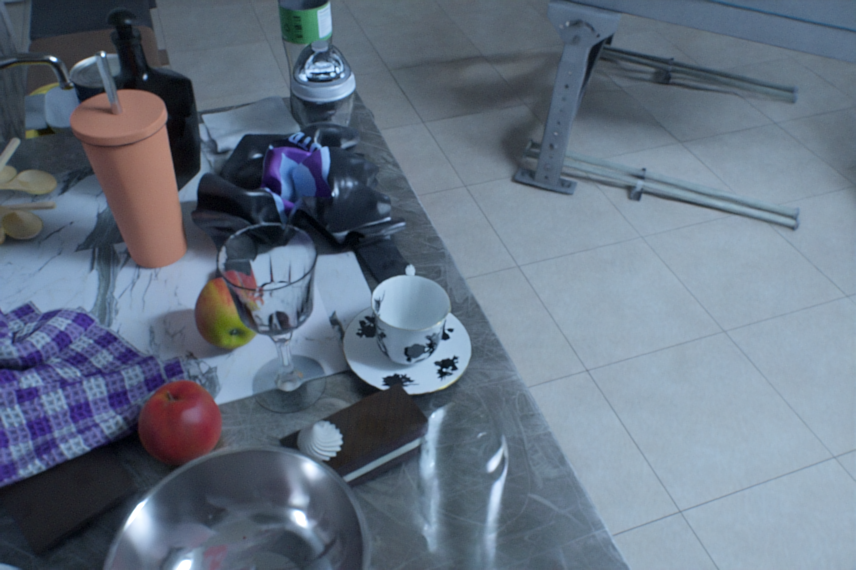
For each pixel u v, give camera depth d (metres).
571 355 1.950
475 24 3.396
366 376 0.711
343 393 0.720
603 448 1.742
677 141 2.710
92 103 0.748
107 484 0.629
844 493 1.667
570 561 0.600
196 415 0.626
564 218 2.371
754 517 1.620
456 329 0.768
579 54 2.135
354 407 0.657
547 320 2.041
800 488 1.674
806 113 2.871
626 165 2.593
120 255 0.855
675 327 2.031
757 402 1.848
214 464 0.580
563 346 1.973
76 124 0.719
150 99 0.755
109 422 0.649
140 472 0.652
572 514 0.630
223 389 0.717
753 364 1.940
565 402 1.838
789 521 1.614
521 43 3.265
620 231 2.328
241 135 1.002
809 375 1.914
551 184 2.452
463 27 3.371
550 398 1.846
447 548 0.606
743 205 2.437
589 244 2.280
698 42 3.302
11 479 0.616
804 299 2.120
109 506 0.621
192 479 0.575
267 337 0.767
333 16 3.432
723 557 1.552
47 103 1.412
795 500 1.652
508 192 2.467
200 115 1.085
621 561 0.601
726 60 3.181
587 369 1.917
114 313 0.788
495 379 0.735
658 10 2.012
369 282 0.834
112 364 0.734
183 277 0.830
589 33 2.081
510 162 2.594
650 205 2.428
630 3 2.025
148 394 0.674
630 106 2.886
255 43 3.220
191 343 0.759
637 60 3.026
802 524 1.610
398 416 0.650
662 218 2.379
